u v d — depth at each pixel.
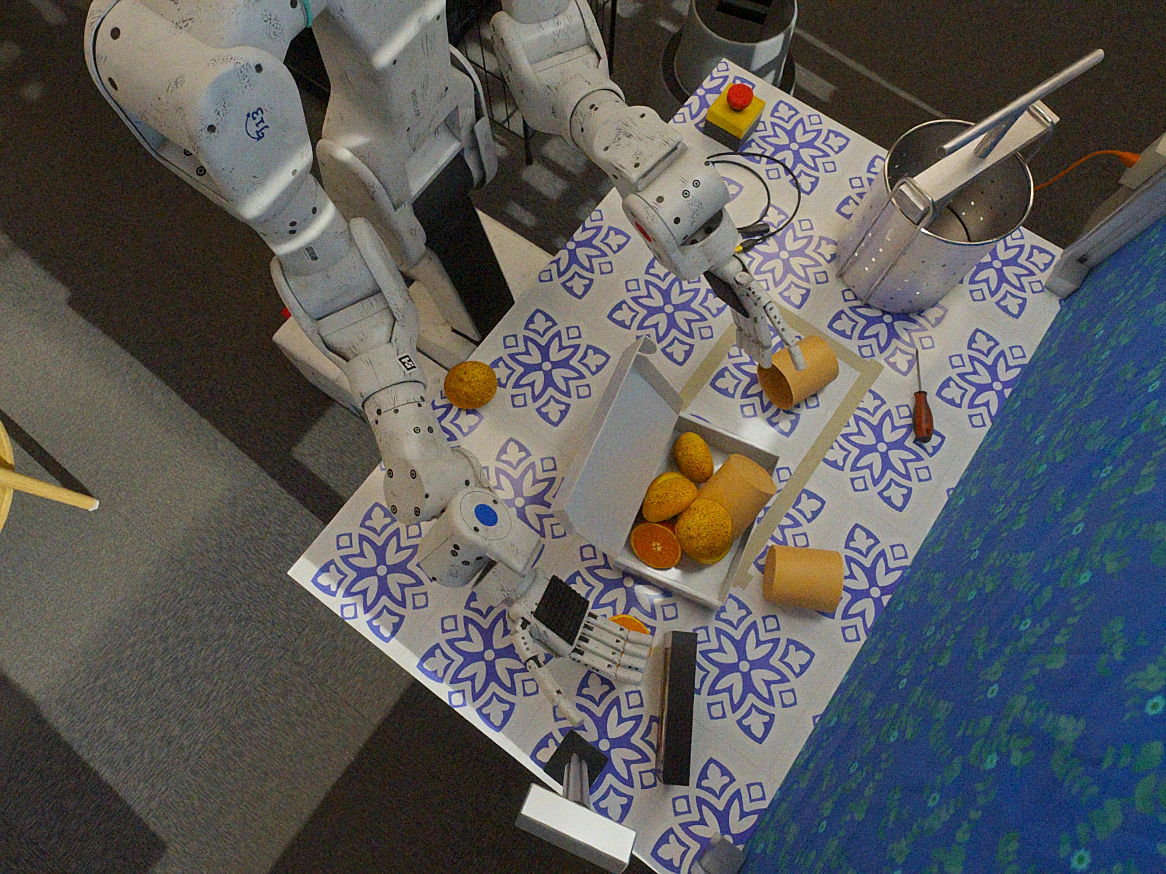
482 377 0.993
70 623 1.682
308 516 1.766
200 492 1.780
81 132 2.096
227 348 1.898
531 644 0.765
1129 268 0.920
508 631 0.926
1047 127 0.871
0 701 1.630
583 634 0.835
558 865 1.544
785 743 0.889
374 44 0.694
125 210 2.020
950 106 2.163
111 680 1.646
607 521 0.867
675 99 1.916
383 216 0.925
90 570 1.720
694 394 1.027
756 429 1.012
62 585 1.708
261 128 0.596
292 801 1.575
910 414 1.022
